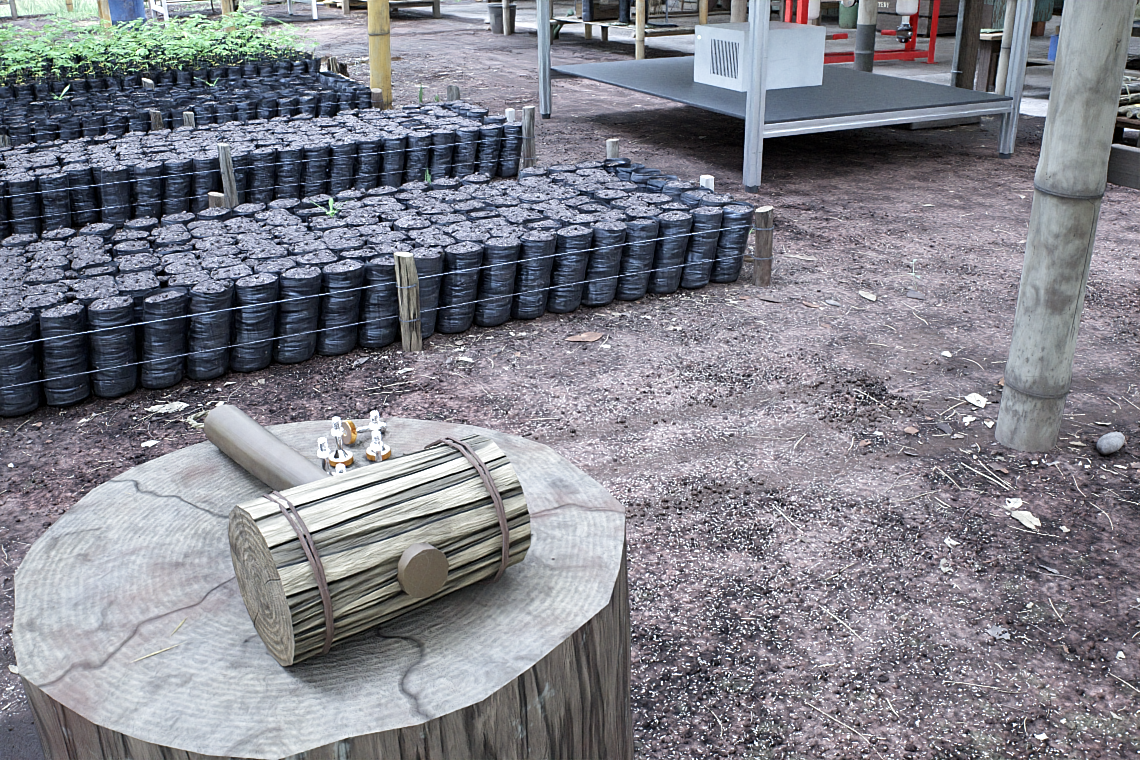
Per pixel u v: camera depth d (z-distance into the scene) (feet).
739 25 13.244
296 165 10.855
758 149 10.883
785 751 3.539
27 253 7.442
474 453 1.901
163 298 6.426
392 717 1.662
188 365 6.642
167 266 7.044
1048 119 4.945
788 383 6.423
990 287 8.040
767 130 10.875
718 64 13.109
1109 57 4.657
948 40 26.032
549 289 7.667
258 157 10.656
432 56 24.363
